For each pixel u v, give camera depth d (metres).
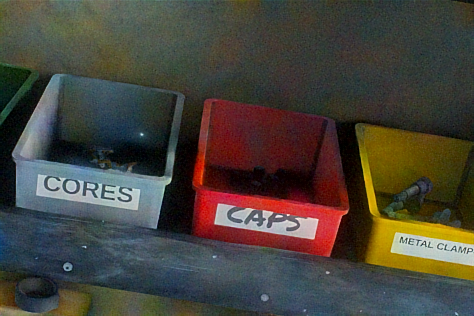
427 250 0.841
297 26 1.002
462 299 0.832
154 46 1.022
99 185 0.827
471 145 1.012
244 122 1.010
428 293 0.829
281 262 0.824
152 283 0.834
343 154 1.074
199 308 1.182
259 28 1.006
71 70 1.041
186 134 1.072
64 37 1.022
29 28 1.019
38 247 0.824
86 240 0.820
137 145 1.024
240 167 1.029
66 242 0.821
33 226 0.817
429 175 1.026
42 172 0.823
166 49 1.023
